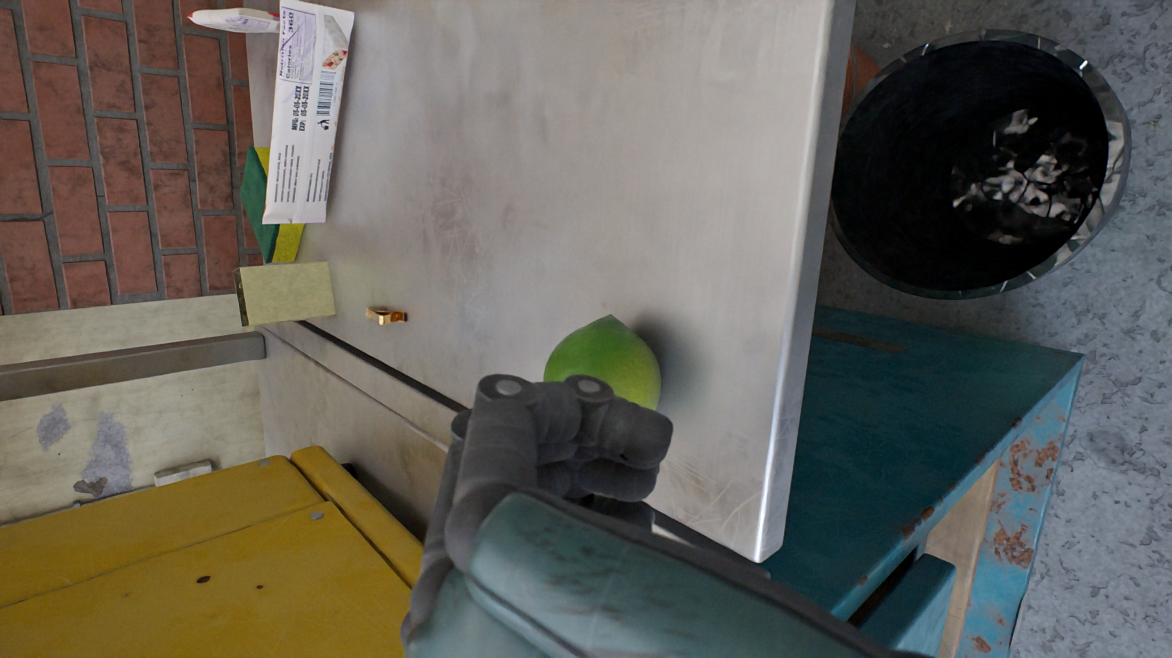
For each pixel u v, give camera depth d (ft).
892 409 1.541
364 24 1.223
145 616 0.993
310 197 1.406
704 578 0.274
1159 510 2.541
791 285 0.626
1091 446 2.682
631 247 0.777
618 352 0.691
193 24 4.343
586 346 0.697
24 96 3.823
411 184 1.168
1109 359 2.597
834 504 1.075
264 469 1.458
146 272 4.447
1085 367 2.661
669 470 0.780
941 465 1.240
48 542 1.153
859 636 0.261
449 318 1.129
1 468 4.116
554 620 0.278
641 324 0.782
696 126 0.682
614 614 0.268
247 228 4.852
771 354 0.651
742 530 0.709
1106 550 2.690
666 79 0.704
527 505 0.309
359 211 1.353
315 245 1.573
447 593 0.332
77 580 1.069
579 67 0.803
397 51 1.141
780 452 0.674
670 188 0.720
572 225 0.852
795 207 0.610
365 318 1.404
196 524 1.236
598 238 0.818
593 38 0.778
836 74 0.591
